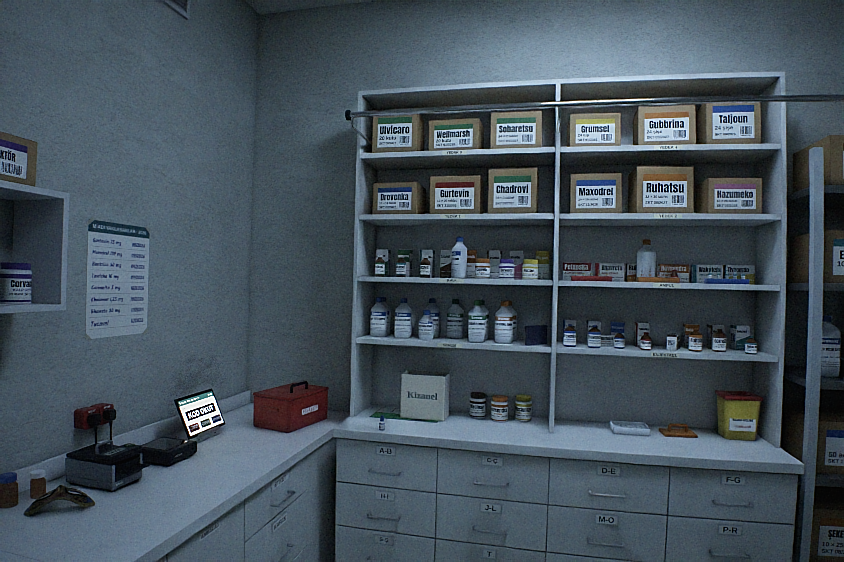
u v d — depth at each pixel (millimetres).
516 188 2225
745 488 1809
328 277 2675
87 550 1180
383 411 2458
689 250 2266
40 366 1575
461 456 2045
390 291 2574
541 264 2345
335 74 2681
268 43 2772
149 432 2017
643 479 1890
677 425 2136
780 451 1900
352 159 2653
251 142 2759
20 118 1484
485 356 2465
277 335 2736
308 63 2716
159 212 2093
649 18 2334
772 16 2213
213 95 2418
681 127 2078
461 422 2295
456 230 2504
